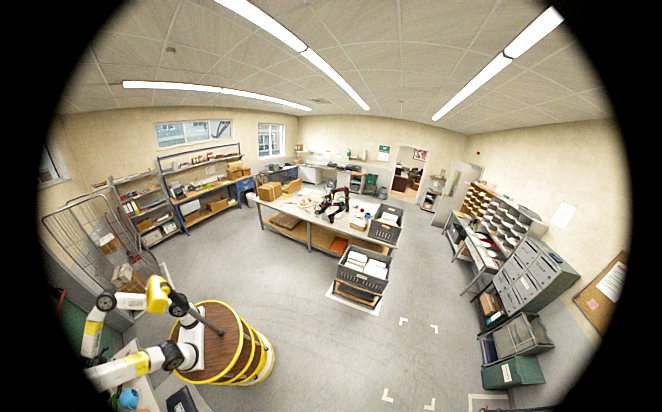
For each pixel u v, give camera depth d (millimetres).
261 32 626
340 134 5228
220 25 415
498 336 720
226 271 1853
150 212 1736
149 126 1285
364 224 1950
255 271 1992
